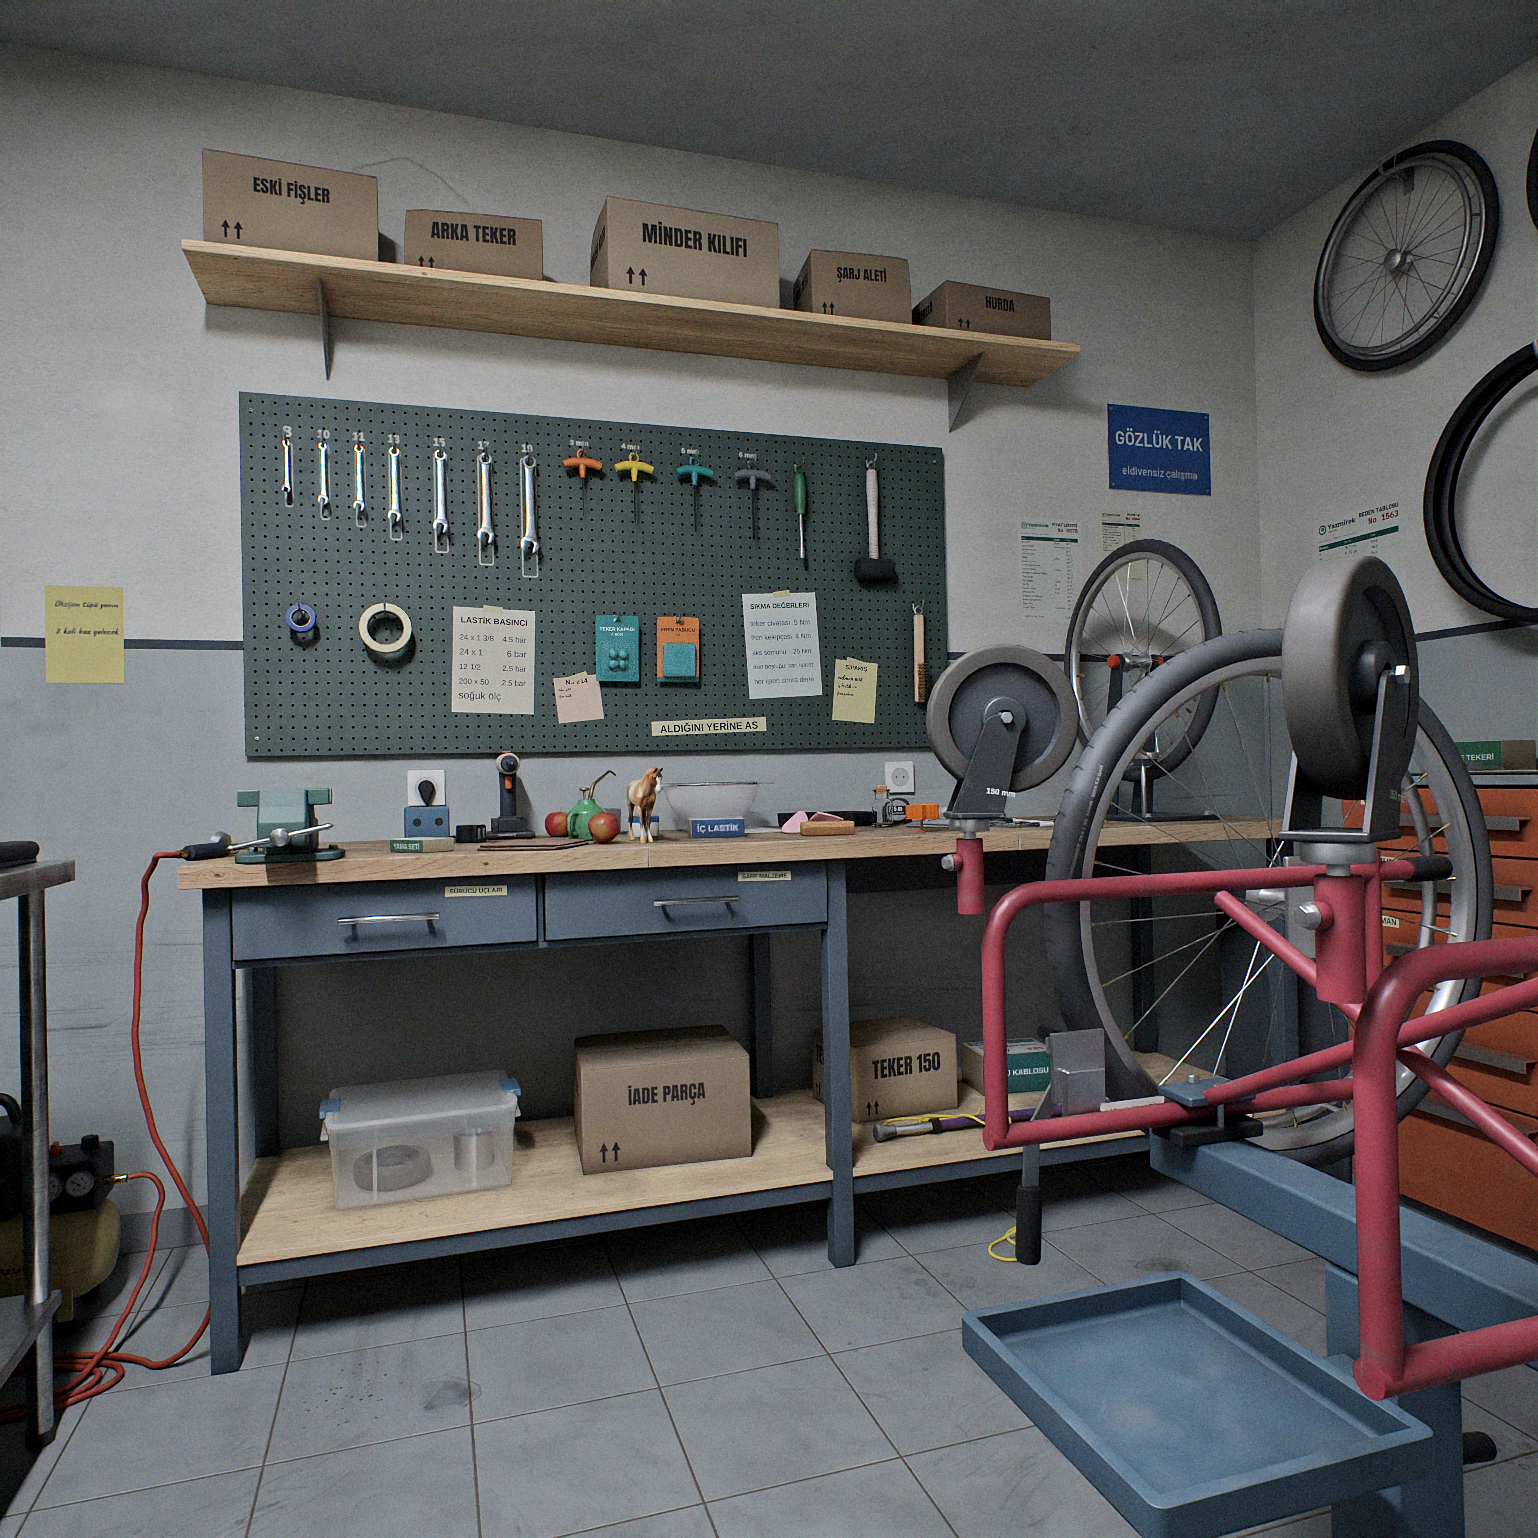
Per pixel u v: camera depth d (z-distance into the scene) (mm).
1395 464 2825
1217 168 2887
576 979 2638
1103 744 1126
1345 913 592
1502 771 2122
